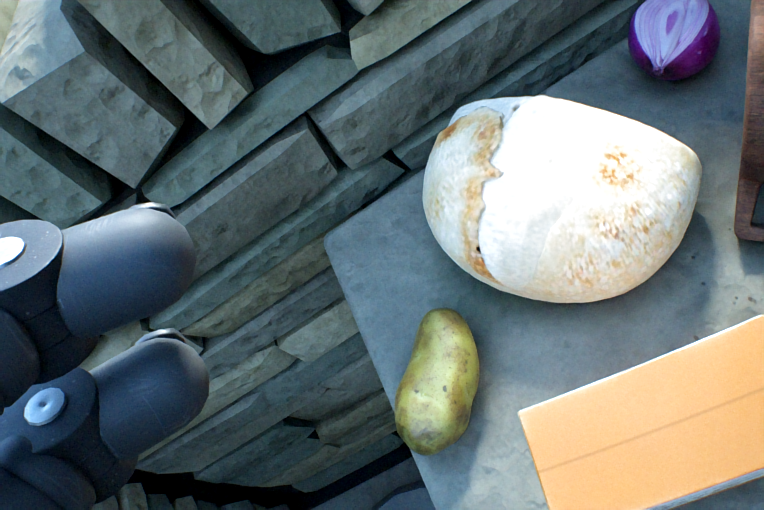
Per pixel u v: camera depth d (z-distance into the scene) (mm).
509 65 493
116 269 85
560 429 222
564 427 222
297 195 521
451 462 386
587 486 208
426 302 449
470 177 365
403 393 375
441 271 454
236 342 677
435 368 369
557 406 227
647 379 214
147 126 417
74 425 88
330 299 681
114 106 393
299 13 404
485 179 357
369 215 512
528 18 450
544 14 453
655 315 363
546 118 349
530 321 403
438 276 453
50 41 354
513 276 364
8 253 80
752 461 185
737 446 189
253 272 583
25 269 77
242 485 1131
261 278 608
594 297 360
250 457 951
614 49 467
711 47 378
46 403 92
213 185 488
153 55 366
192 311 591
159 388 97
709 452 193
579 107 344
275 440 933
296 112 456
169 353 101
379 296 471
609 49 471
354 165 517
